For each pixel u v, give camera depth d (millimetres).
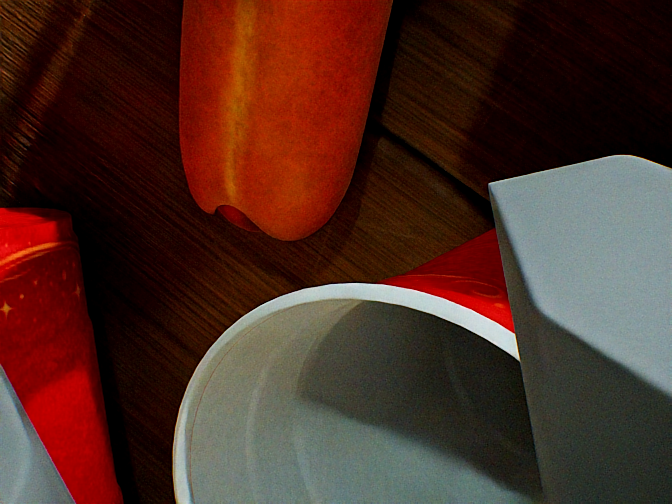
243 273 308
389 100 272
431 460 233
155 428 342
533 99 254
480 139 263
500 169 263
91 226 331
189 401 179
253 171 258
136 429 346
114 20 306
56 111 325
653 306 70
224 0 247
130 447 350
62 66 319
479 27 256
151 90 306
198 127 262
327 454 212
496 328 149
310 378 203
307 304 166
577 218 84
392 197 279
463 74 261
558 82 250
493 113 260
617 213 83
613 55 242
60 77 321
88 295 340
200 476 188
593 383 69
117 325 337
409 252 281
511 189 92
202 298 318
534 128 256
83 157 325
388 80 271
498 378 258
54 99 324
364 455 220
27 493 70
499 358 262
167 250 319
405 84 269
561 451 80
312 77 246
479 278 176
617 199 86
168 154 309
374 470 221
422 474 229
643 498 70
